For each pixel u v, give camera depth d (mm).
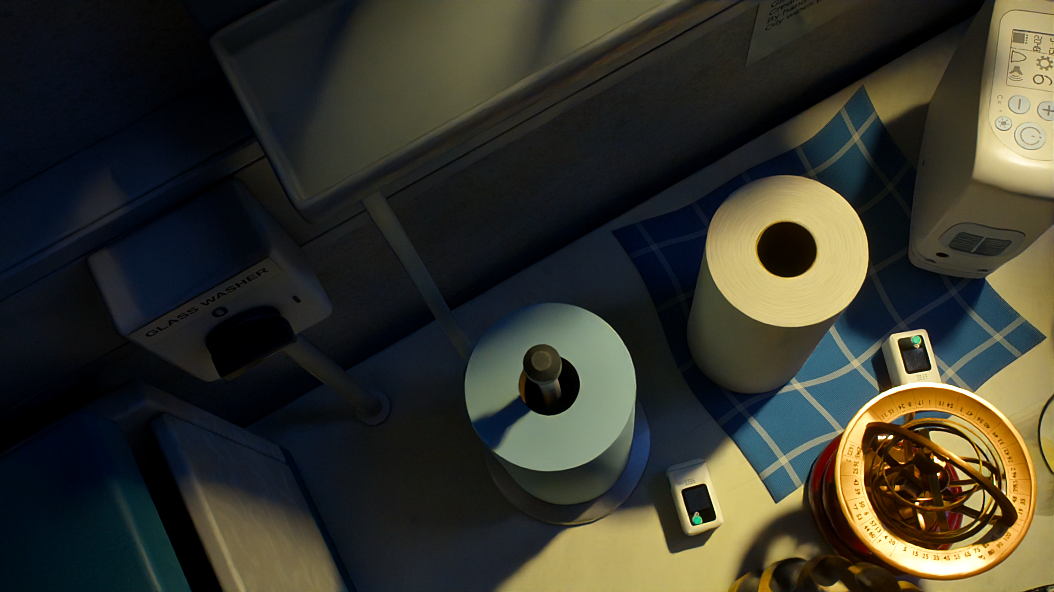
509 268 1017
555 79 455
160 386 834
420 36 479
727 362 839
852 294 703
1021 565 861
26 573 567
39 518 575
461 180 791
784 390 919
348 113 471
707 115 936
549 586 892
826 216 720
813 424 908
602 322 709
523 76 468
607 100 801
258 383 939
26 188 526
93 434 587
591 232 979
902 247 945
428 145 448
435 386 951
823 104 993
